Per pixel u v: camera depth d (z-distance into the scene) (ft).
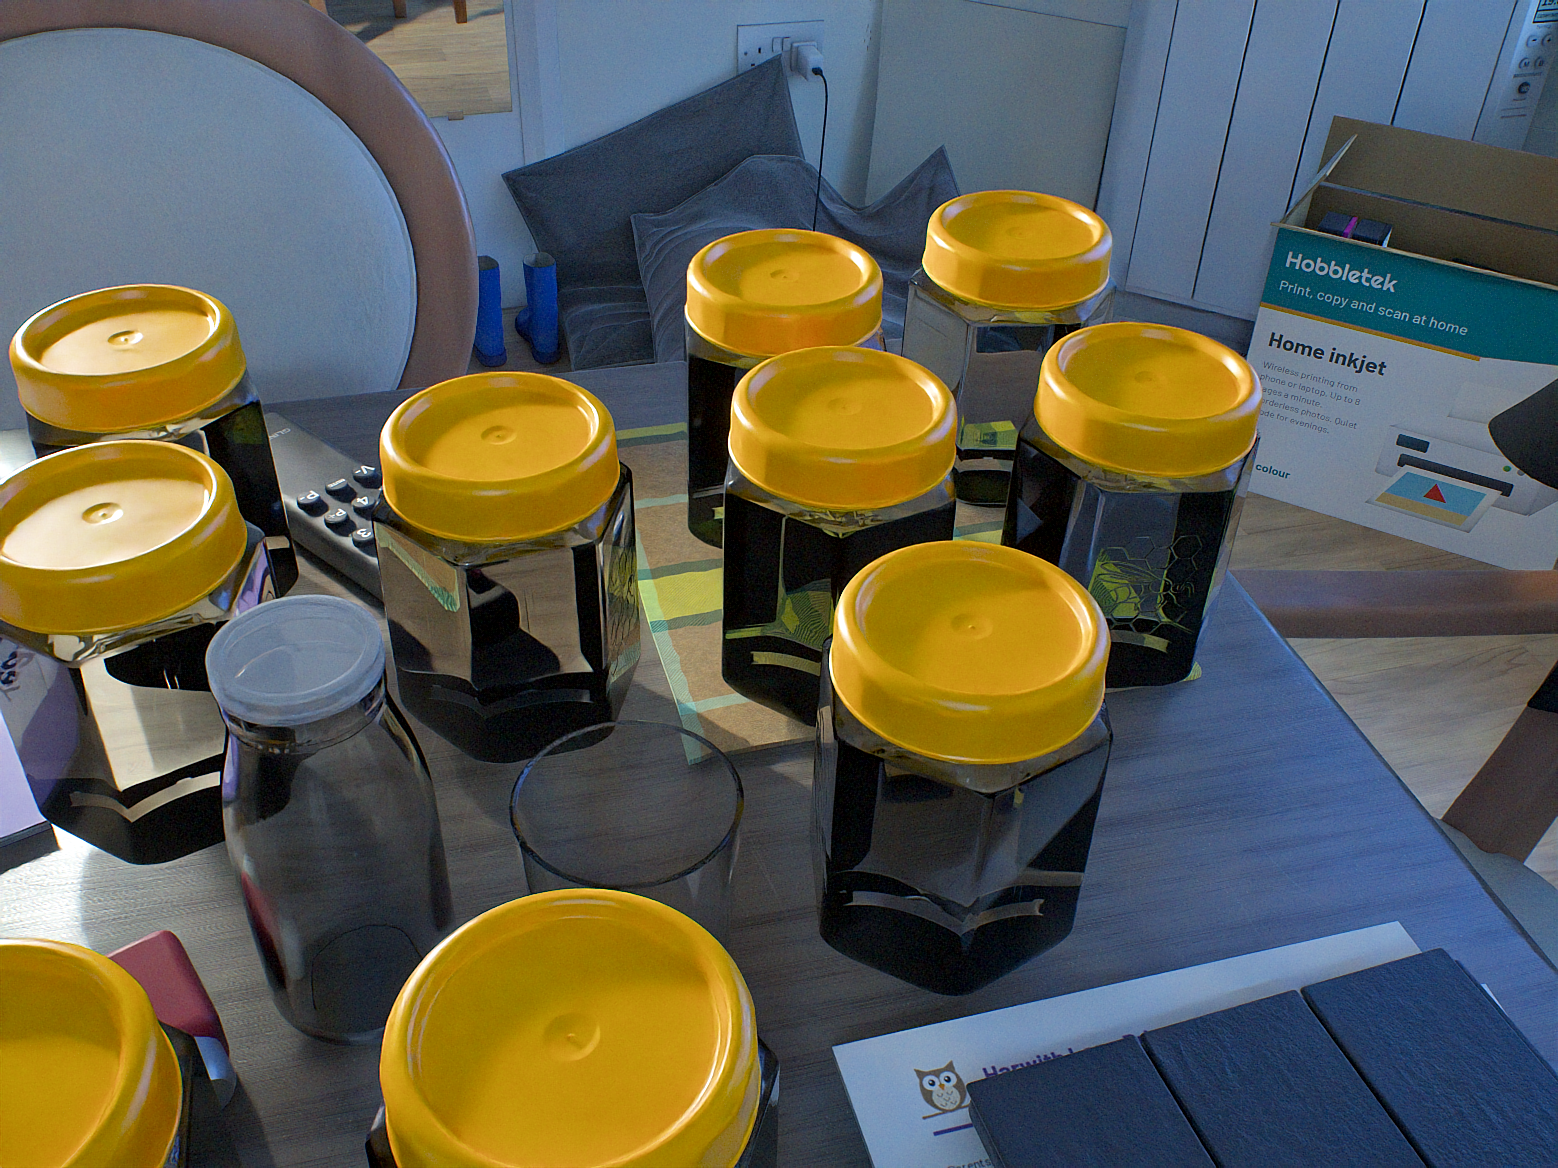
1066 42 7.523
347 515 2.288
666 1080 1.102
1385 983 1.579
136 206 2.954
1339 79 6.748
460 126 7.666
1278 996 1.562
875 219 7.641
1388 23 6.529
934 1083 1.529
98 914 1.770
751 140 7.771
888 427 1.827
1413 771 5.543
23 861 1.833
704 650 2.172
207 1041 1.548
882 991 1.709
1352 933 1.699
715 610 2.246
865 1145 1.478
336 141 3.041
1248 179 7.184
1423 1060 1.504
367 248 3.116
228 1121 1.557
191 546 1.606
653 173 7.855
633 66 7.756
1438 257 6.588
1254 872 1.867
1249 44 6.853
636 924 1.215
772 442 1.776
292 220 3.046
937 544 1.627
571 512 1.758
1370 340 6.356
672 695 2.106
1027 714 1.431
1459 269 6.018
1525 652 6.119
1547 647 6.149
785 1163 1.534
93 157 2.906
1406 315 6.223
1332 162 6.260
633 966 1.184
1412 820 1.946
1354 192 6.627
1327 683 5.933
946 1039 1.572
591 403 1.850
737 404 1.840
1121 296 8.127
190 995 1.573
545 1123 1.071
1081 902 1.822
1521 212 6.336
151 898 1.792
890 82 8.050
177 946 1.631
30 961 1.164
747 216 7.629
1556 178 6.228
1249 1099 1.463
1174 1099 1.474
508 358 7.880
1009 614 1.556
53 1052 1.108
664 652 2.166
